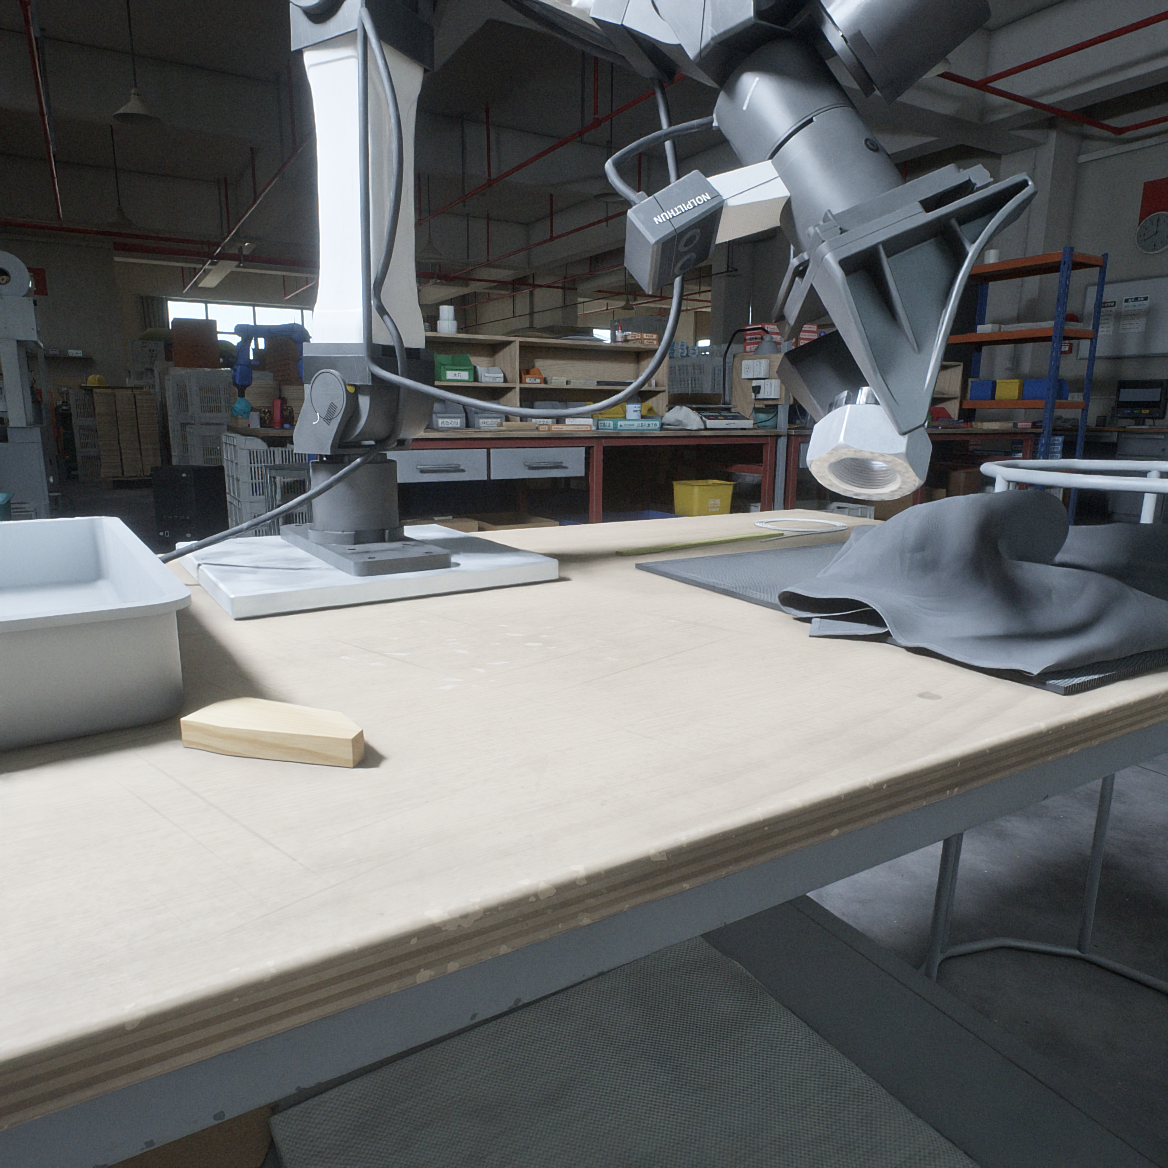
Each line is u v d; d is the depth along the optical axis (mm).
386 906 205
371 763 288
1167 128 6789
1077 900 1490
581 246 12316
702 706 346
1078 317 7537
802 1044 816
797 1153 696
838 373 416
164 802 258
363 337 532
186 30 6762
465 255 13242
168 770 281
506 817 250
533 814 252
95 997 173
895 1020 867
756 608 520
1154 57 5678
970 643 411
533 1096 751
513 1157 690
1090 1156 710
